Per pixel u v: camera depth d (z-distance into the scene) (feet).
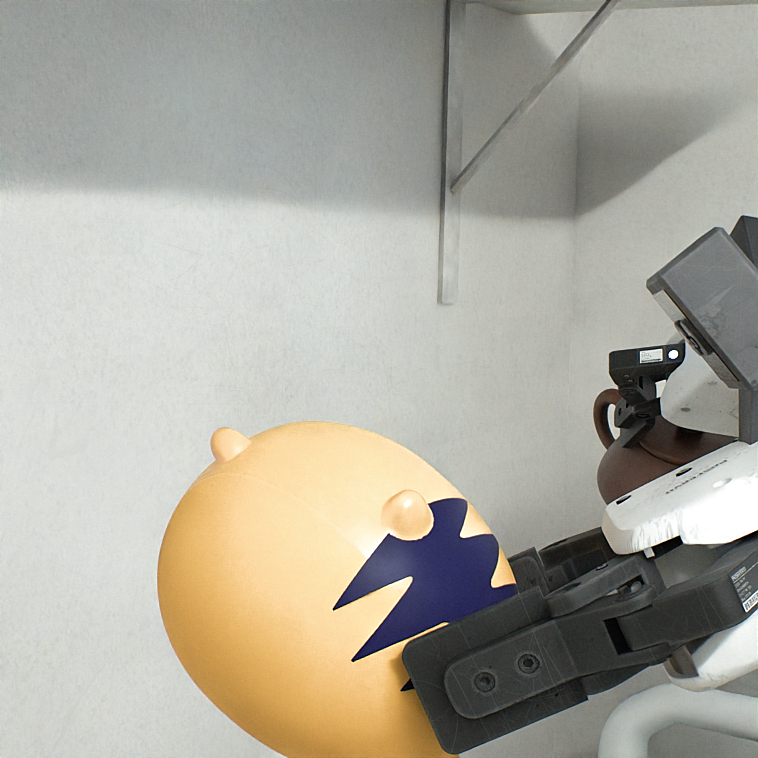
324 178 3.177
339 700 1.406
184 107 2.784
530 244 3.990
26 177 2.463
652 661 1.288
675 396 2.940
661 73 4.063
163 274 2.767
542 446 4.129
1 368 2.446
